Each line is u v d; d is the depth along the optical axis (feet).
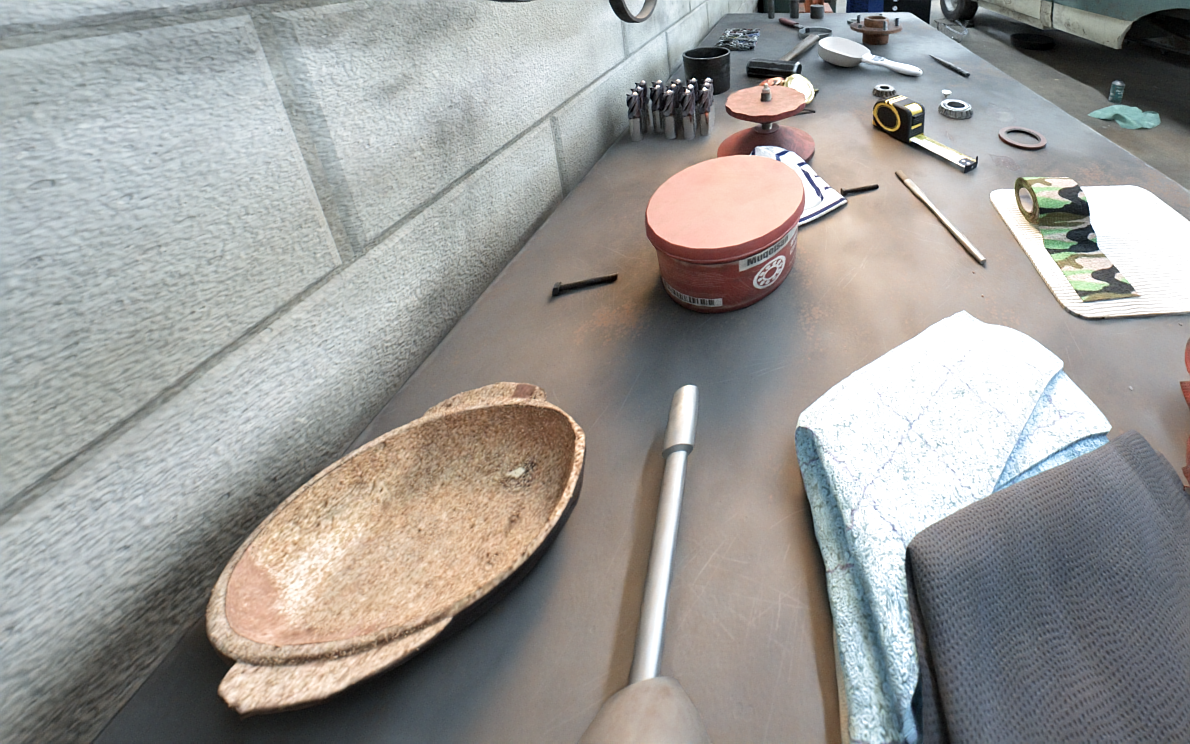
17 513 0.447
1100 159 1.758
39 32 0.461
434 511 0.644
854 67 2.946
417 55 0.915
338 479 0.646
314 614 0.544
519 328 0.957
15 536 0.441
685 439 0.678
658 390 0.833
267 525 0.580
